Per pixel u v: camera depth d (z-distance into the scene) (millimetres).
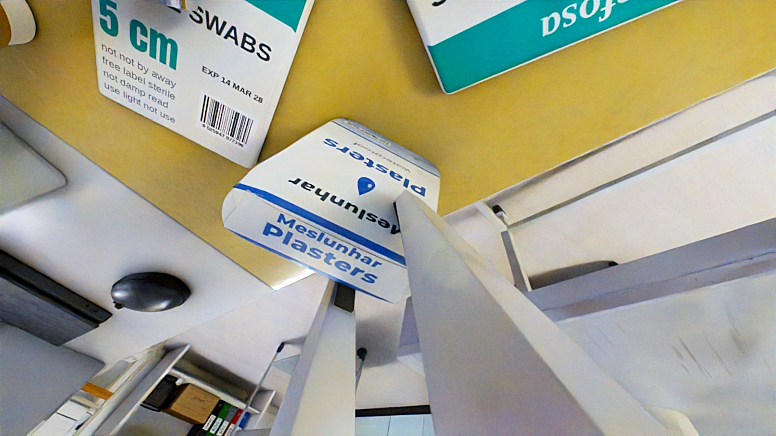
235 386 3383
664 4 105
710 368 225
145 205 256
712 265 187
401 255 88
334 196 96
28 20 159
